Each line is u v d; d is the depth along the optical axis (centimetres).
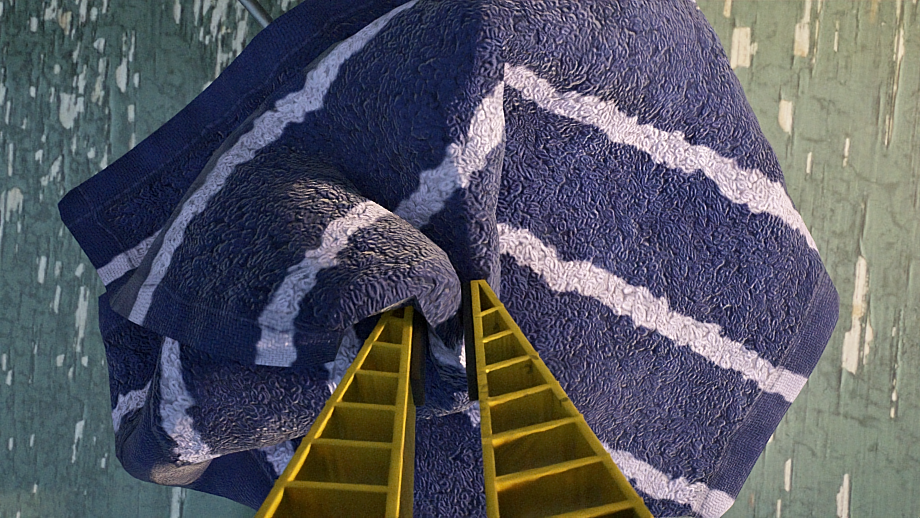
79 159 21.0
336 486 11.1
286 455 20.0
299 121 18.2
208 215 16.9
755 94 20.8
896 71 20.8
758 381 20.7
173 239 17.1
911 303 21.3
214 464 20.6
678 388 20.2
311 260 15.3
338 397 13.1
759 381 20.7
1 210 21.1
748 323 20.0
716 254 19.4
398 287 14.7
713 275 19.5
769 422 21.1
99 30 20.7
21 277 21.2
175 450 17.9
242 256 15.9
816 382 21.5
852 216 21.1
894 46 20.7
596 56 16.4
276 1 20.6
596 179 18.5
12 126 20.9
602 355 18.9
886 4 20.7
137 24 20.7
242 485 20.4
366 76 17.0
